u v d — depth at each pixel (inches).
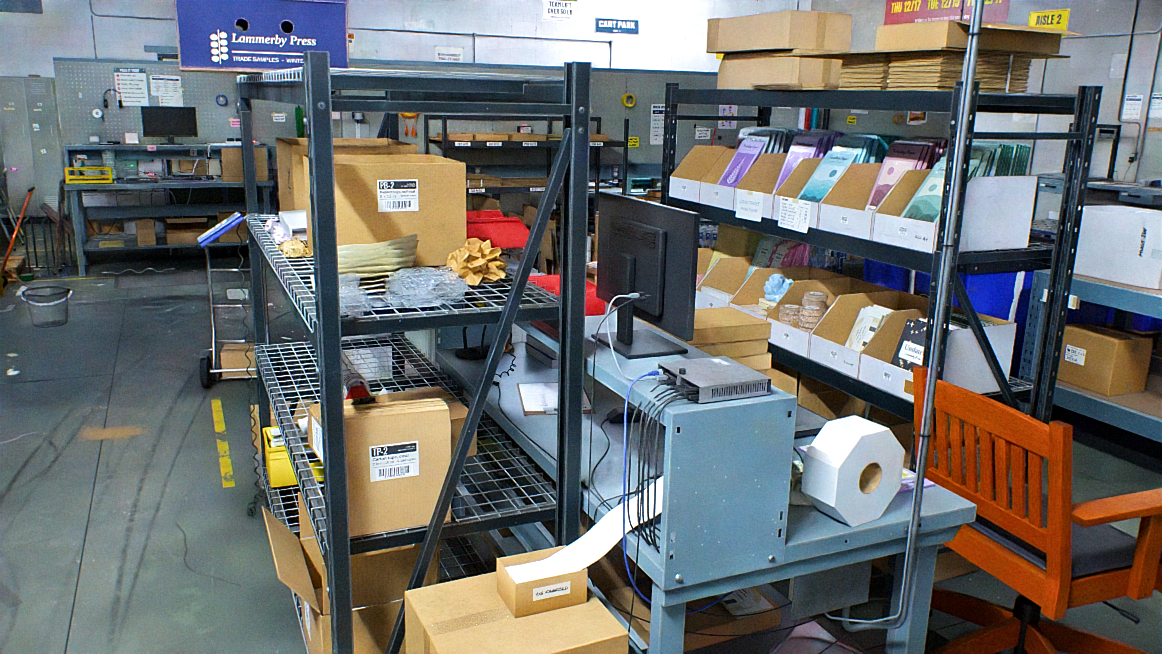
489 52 548.06
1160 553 101.40
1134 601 131.40
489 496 122.33
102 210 358.80
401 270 85.15
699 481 75.14
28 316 276.96
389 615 91.46
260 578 132.02
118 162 347.88
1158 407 180.12
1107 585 101.43
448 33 534.82
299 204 119.28
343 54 104.24
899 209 131.82
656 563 77.21
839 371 139.90
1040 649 109.22
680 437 73.32
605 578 107.85
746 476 77.06
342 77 84.47
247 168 140.31
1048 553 97.67
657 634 79.93
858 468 83.19
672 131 181.47
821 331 146.53
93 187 330.49
